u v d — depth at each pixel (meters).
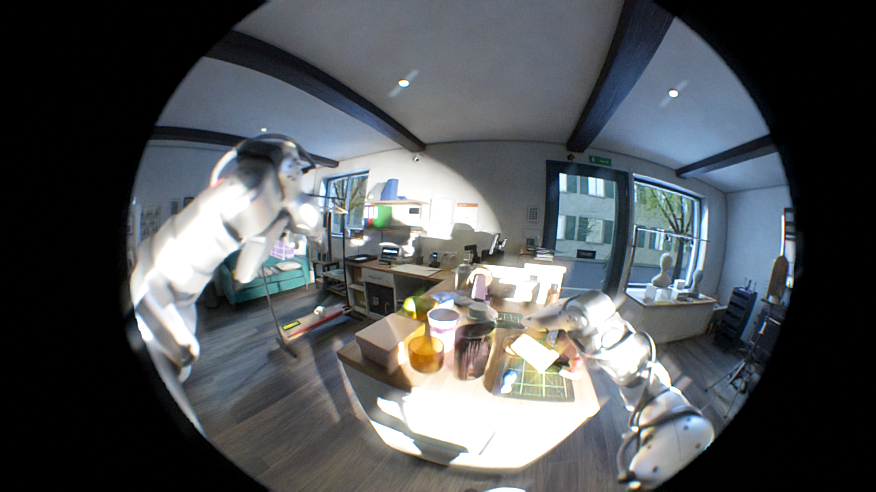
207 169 0.752
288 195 0.129
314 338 1.330
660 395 0.071
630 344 0.144
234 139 0.803
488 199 2.032
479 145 1.986
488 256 1.737
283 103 0.747
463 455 0.313
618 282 1.684
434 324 0.415
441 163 2.134
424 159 2.188
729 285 0.752
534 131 1.577
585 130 1.185
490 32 0.433
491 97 1.103
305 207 0.167
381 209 2.163
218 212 0.053
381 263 1.989
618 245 1.670
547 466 0.313
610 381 0.908
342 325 1.700
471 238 2.130
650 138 0.969
